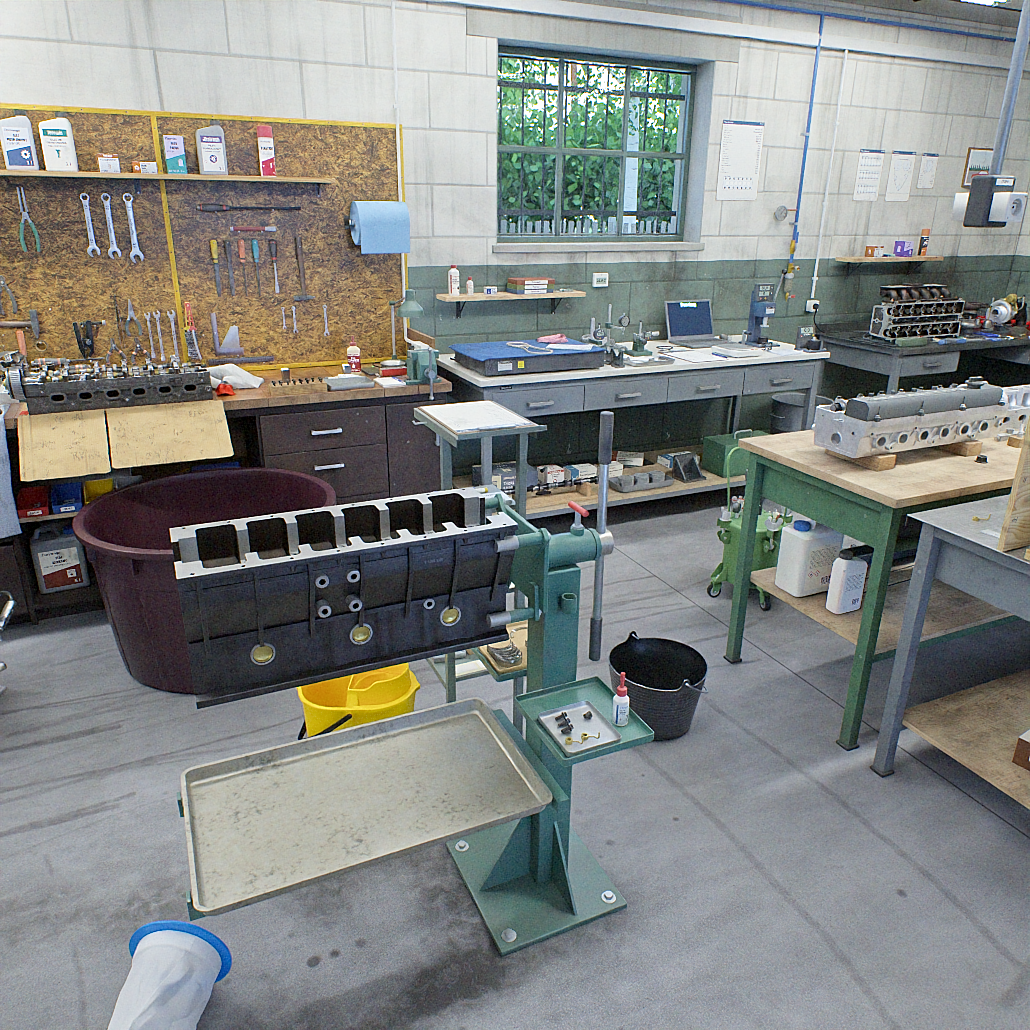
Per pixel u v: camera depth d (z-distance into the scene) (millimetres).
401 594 1559
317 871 1581
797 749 2592
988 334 5312
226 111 3494
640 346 4247
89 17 3191
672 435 5098
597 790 2399
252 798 1773
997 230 5717
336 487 3631
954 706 2481
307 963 1841
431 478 3816
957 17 4958
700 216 4668
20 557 3192
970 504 2297
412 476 3771
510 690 2891
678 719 2582
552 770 1935
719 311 4935
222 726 2673
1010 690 2568
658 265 4650
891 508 2298
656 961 1856
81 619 3349
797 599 2801
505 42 3964
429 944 1892
